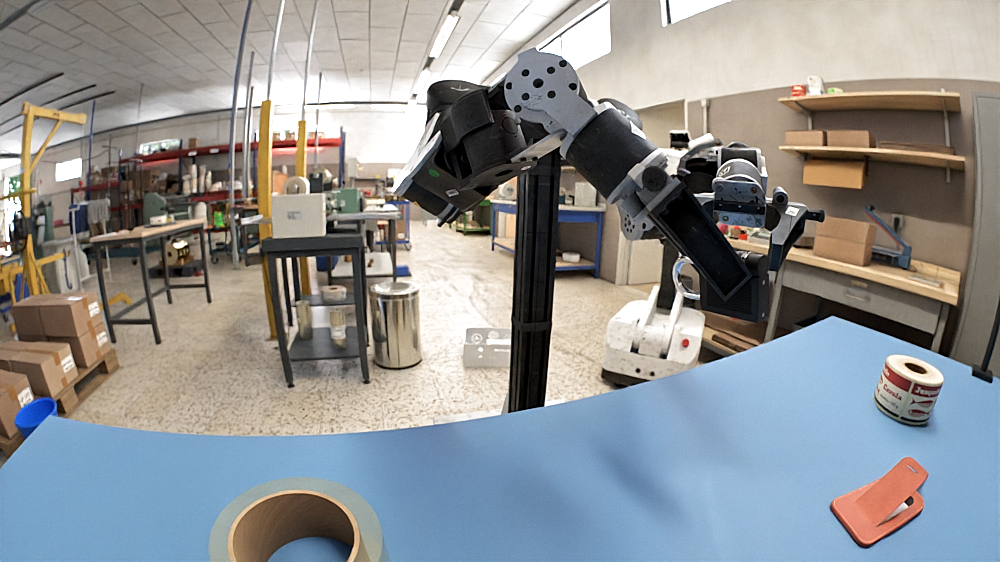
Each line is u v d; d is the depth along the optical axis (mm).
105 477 154
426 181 372
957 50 612
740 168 319
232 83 6883
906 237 1265
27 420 492
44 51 1703
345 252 1701
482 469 287
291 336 2392
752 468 259
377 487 253
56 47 1878
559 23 5038
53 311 971
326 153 10899
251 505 159
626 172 233
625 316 1996
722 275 215
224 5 3407
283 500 176
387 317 1990
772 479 238
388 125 11401
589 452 311
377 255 4372
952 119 813
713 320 2436
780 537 173
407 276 4391
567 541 209
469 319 2992
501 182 372
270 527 168
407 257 5633
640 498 247
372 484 255
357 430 1460
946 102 767
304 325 1968
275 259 1592
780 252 230
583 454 308
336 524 187
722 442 305
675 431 333
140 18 2698
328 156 10944
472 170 329
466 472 282
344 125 10897
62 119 1388
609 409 383
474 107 302
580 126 234
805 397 360
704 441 311
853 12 1235
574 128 235
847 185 1513
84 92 3893
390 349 2032
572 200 4755
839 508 173
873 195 1468
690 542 193
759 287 205
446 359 2247
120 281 3306
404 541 203
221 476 220
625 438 329
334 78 7988
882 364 403
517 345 700
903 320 919
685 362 1678
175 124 8603
